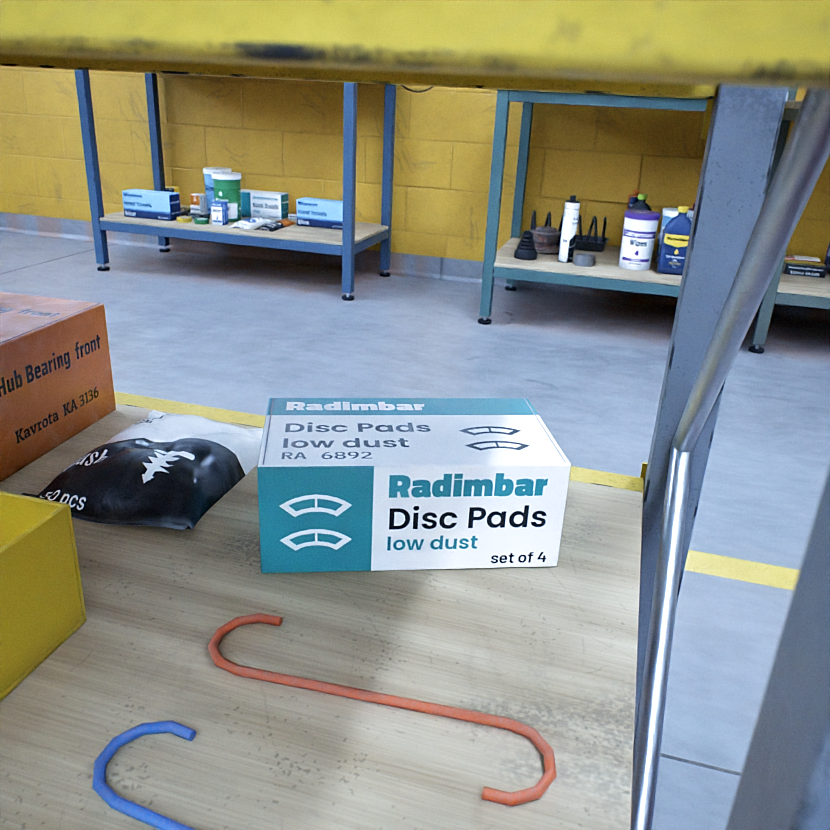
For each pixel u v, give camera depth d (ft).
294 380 7.448
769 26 0.263
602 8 0.275
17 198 13.367
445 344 8.719
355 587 1.554
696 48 0.271
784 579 4.681
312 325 9.173
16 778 1.099
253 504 1.841
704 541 5.048
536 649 1.405
